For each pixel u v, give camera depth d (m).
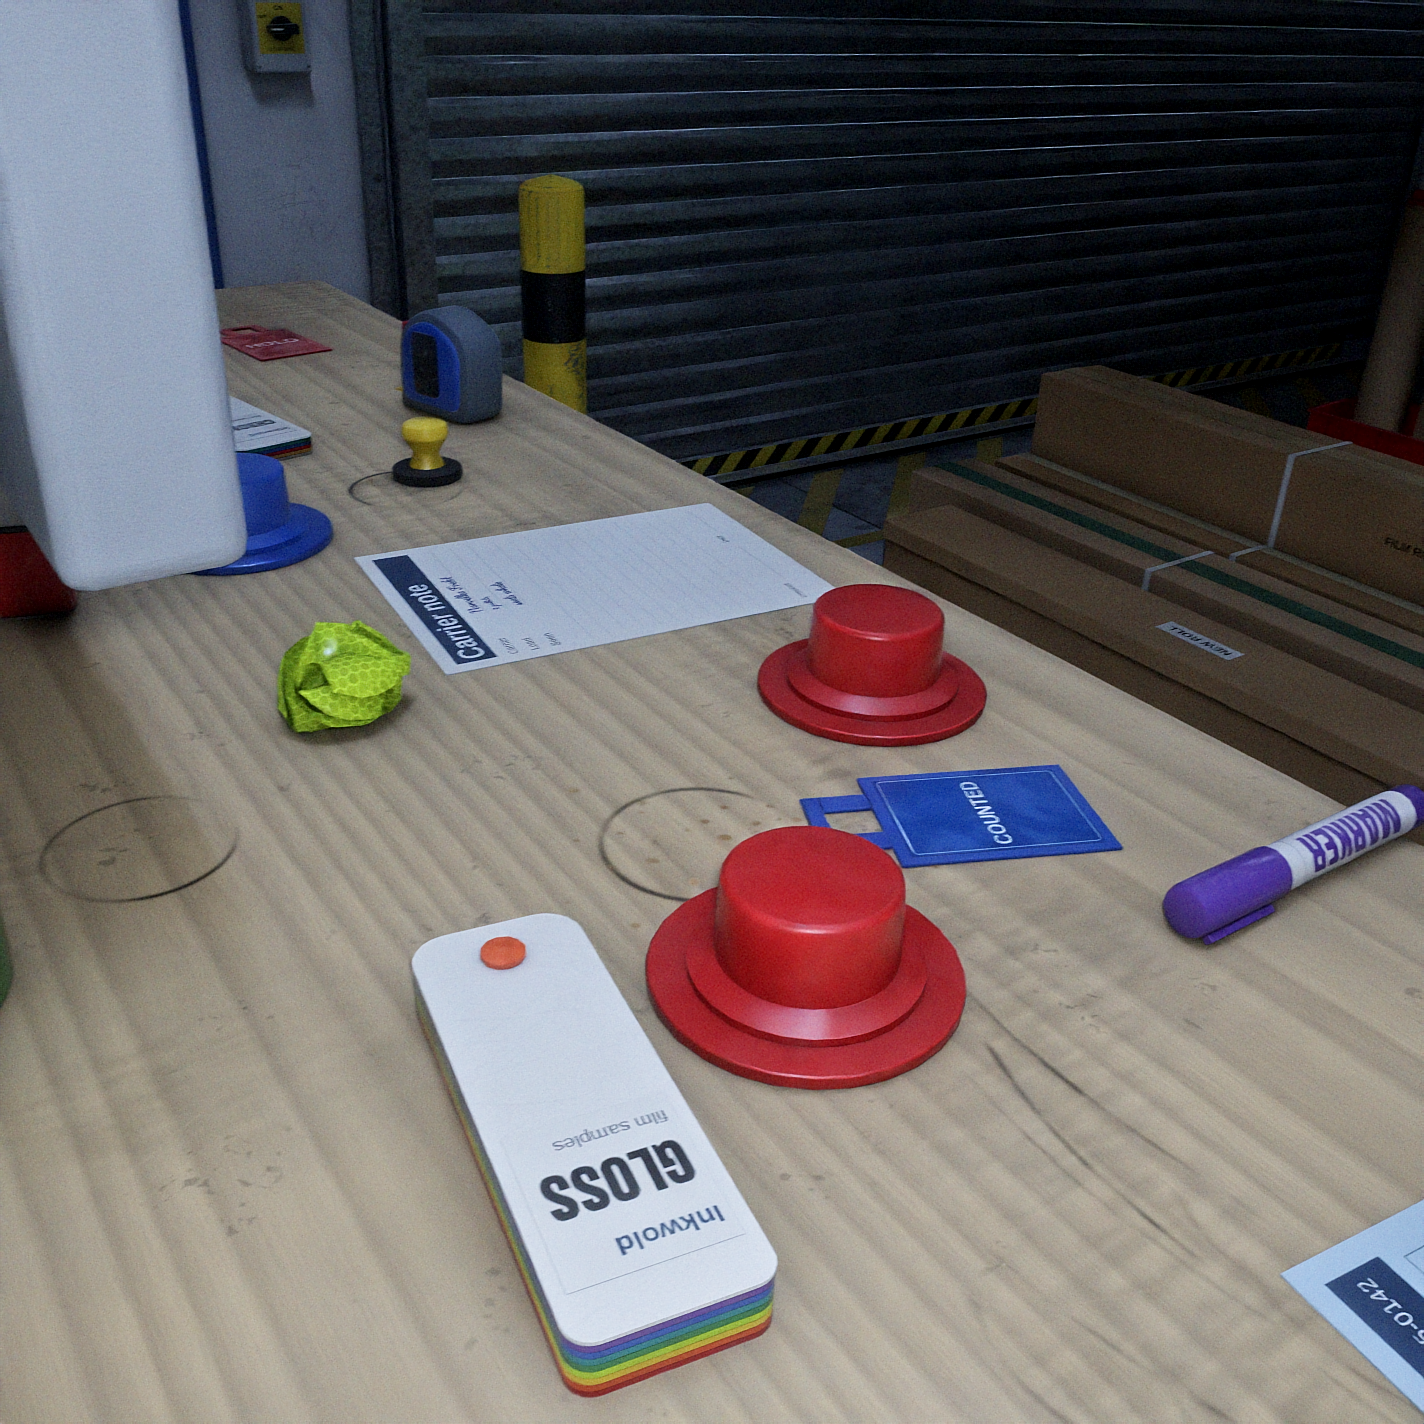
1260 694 1.994
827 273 3.480
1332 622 2.188
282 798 0.516
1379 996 0.435
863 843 0.430
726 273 3.314
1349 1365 0.317
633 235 3.132
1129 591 2.313
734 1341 0.317
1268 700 1.978
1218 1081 0.399
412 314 2.891
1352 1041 0.416
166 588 0.680
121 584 0.359
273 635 0.638
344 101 2.704
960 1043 0.410
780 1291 0.331
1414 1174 0.370
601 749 0.556
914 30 3.326
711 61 3.060
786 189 3.312
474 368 0.908
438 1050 0.387
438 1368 0.310
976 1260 0.341
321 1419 0.298
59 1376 0.304
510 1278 0.332
